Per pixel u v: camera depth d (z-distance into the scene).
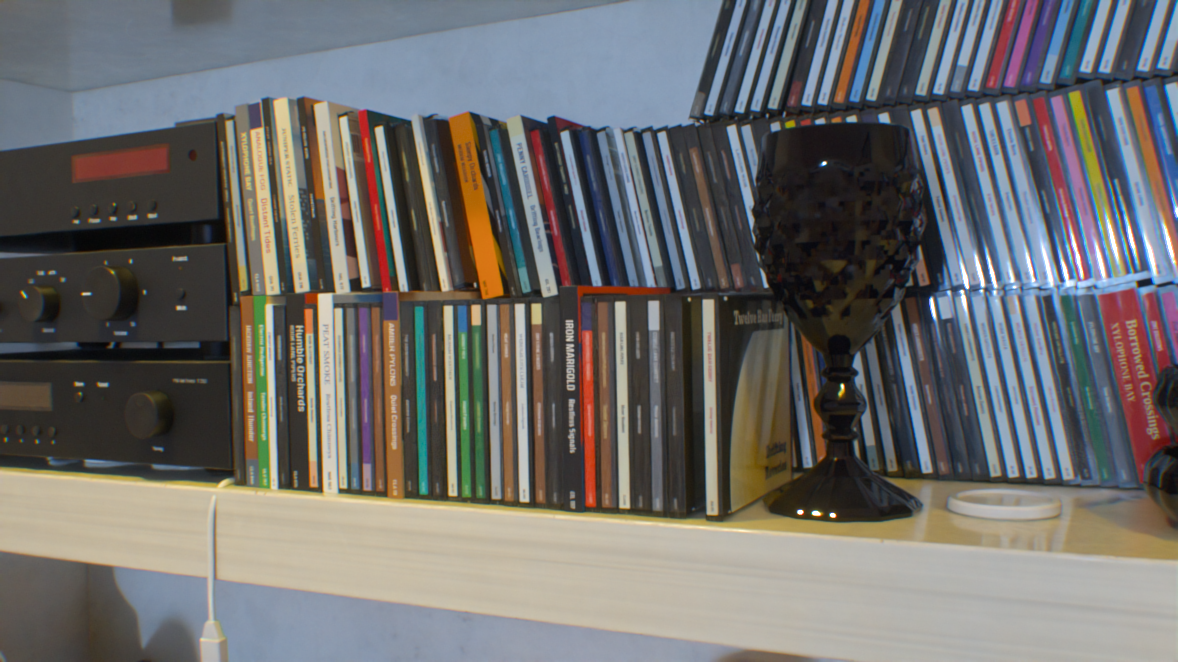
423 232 0.732
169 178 0.758
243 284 0.732
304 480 0.711
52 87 1.240
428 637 1.063
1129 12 0.641
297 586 0.700
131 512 0.768
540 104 0.989
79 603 1.275
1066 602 0.492
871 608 0.533
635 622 0.591
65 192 0.809
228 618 1.184
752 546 0.560
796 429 0.741
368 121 0.732
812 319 0.594
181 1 0.913
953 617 0.515
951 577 0.515
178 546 0.748
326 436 0.701
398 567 0.663
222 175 0.737
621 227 0.767
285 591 1.146
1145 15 0.637
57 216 0.813
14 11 0.929
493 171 0.750
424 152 0.739
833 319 0.587
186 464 0.759
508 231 0.751
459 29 1.026
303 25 1.000
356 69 1.082
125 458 0.787
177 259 0.761
